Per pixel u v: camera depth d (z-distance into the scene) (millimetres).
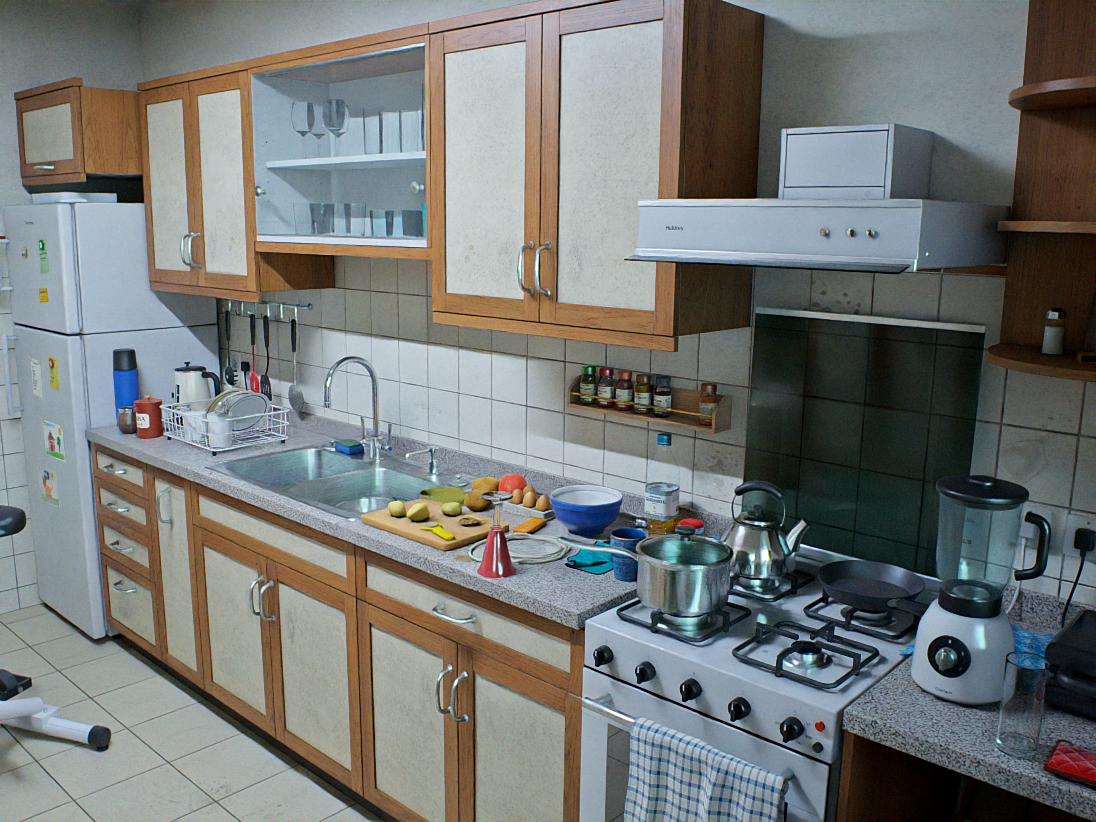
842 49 2081
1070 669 1537
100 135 3536
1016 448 1948
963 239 1717
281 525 2786
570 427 2779
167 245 3622
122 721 3264
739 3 2233
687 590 1897
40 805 2773
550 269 2313
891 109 2027
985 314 1955
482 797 2336
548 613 2053
